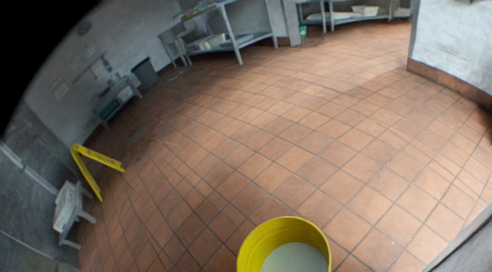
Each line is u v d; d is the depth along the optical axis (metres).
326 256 0.737
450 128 1.092
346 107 1.172
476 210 0.916
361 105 1.174
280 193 0.993
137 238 1.003
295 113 1.181
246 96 1.321
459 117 1.131
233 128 1.190
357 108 1.164
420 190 0.958
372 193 0.964
